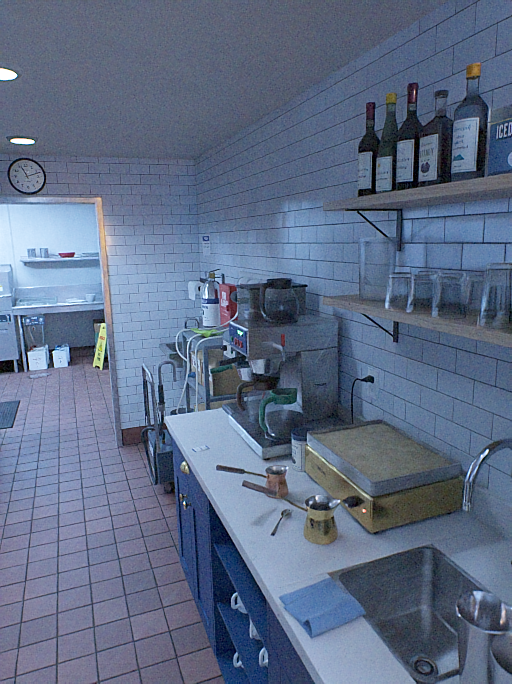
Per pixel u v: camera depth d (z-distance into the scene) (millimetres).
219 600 1933
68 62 1832
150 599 2478
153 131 3025
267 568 1287
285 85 2177
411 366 1737
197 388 2865
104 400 5611
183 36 1625
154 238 4131
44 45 1669
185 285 4294
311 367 2102
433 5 1450
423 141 1336
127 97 2297
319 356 2106
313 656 1013
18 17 1458
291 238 2541
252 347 1990
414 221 1649
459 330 1164
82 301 7081
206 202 3924
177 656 2138
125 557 2817
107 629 2294
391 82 1691
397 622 1332
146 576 2649
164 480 3438
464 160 1221
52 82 2055
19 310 6729
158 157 3974
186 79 2061
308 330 2065
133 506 3351
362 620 1105
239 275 3277
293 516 1523
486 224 1373
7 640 2245
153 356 4307
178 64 1883
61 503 3415
